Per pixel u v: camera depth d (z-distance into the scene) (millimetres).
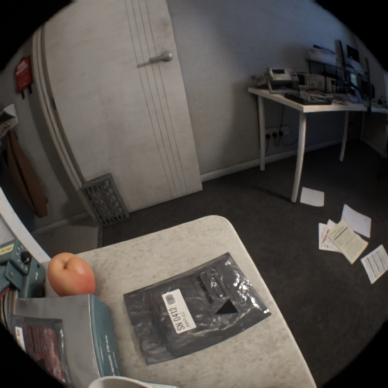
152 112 1154
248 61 1187
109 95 1004
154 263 296
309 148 1830
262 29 1012
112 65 892
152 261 299
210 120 1421
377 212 1039
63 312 172
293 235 1133
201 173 1676
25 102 853
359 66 1107
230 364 159
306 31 1014
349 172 1482
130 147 1248
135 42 841
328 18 830
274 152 1752
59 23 514
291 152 1793
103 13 619
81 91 921
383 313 445
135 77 987
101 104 1020
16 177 991
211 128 1462
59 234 1482
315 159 1727
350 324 556
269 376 131
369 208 1099
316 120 1654
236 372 148
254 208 1378
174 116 1210
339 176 1467
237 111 1427
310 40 1082
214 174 1703
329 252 962
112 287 267
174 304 224
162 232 344
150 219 1465
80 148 1135
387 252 753
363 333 449
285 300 829
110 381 84
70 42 674
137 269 291
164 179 1464
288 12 876
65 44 667
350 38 975
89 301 188
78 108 978
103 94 987
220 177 1725
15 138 953
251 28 1002
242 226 1275
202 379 147
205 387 136
